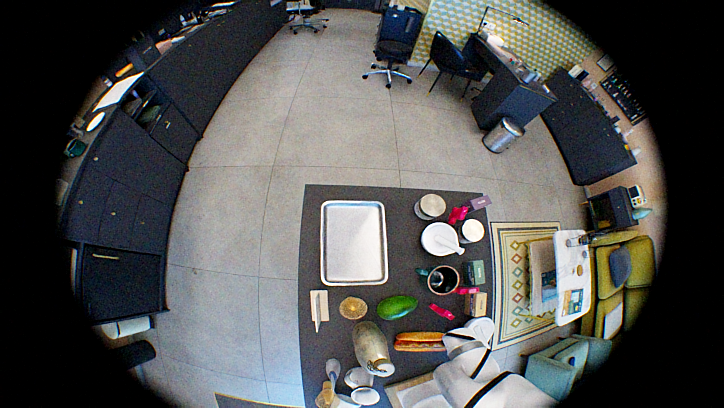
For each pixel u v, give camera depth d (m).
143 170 0.862
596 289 1.083
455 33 1.539
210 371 0.877
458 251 0.492
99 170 0.534
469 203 0.568
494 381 0.187
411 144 1.654
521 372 1.045
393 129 1.691
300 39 2.236
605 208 1.494
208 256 1.189
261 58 1.983
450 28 1.481
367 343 0.340
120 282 0.637
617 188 1.170
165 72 0.778
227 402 0.781
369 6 3.021
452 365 0.267
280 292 1.178
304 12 1.891
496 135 1.569
